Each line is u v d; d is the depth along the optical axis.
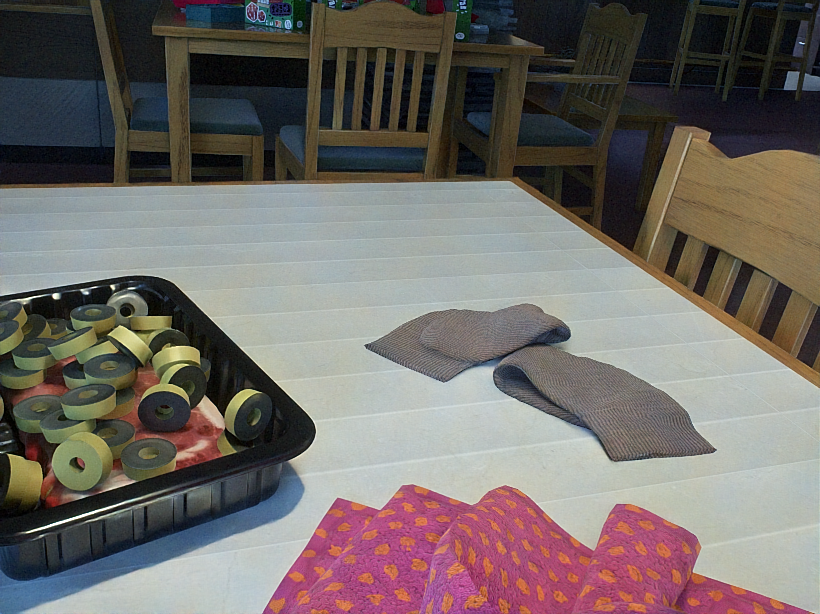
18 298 0.494
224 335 0.472
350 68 3.587
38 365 0.436
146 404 0.395
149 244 0.707
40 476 0.371
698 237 0.823
